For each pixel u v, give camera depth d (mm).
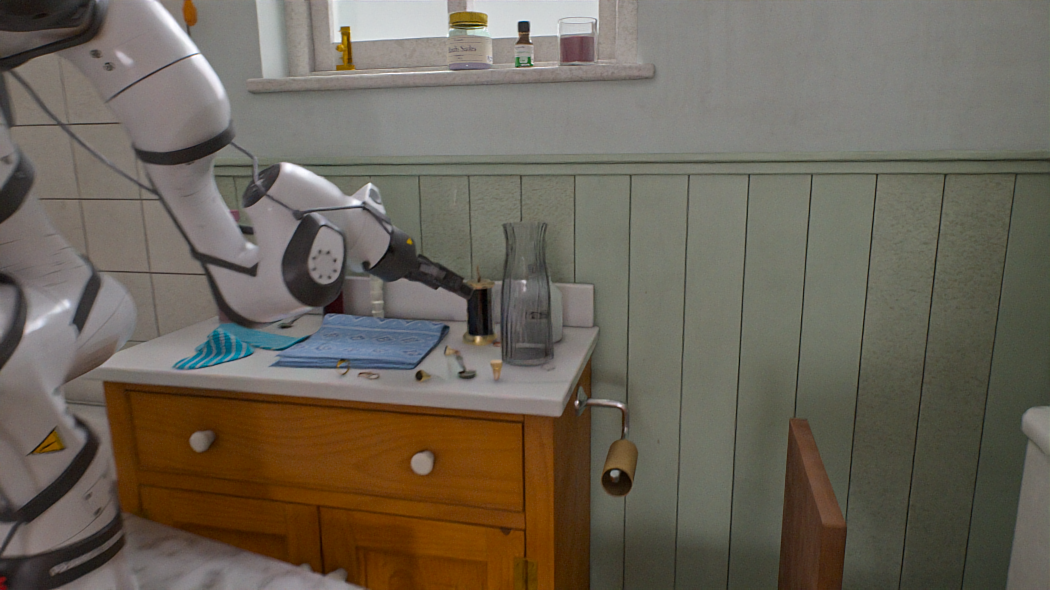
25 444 606
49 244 646
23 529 631
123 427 1059
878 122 1065
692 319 1181
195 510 1060
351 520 996
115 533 694
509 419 904
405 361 993
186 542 903
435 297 1252
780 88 1087
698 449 1226
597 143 1170
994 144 1035
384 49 1335
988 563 1150
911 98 1047
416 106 1230
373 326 1156
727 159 1101
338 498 993
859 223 1088
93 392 1527
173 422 1037
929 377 1111
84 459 653
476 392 891
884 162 1056
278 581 819
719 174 1119
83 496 659
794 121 1092
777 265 1130
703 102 1117
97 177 1407
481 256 1245
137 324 1460
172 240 1396
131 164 1382
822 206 1096
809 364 1151
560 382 924
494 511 938
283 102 1288
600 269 1199
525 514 929
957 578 1166
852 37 1049
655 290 1185
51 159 1424
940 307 1085
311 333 1186
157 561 862
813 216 1102
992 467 1117
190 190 800
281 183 797
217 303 853
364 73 1334
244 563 856
